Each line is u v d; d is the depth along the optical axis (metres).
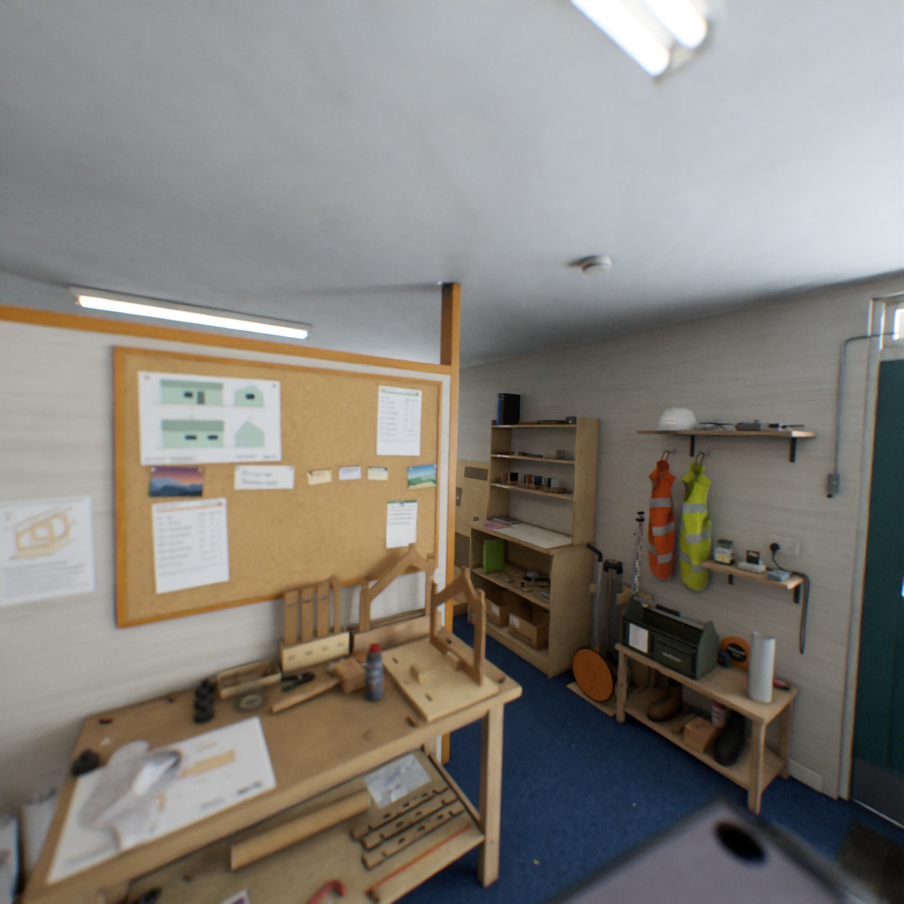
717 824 0.643
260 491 1.494
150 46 0.772
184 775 1.050
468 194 1.222
